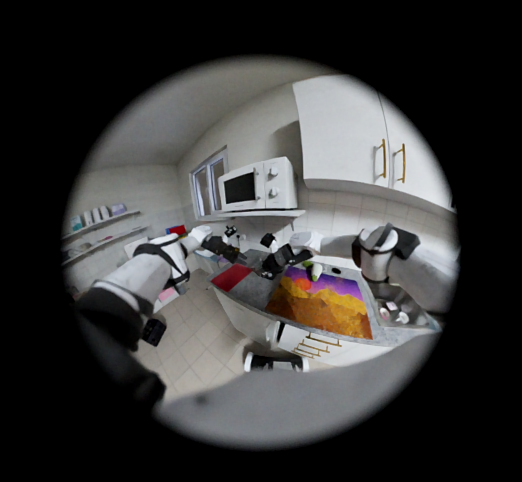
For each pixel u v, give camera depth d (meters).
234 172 0.453
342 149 0.217
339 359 0.384
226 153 0.762
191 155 0.970
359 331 0.246
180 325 0.988
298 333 0.450
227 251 0.446
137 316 0.056
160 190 1.204
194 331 0.953
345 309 0.364
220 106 0.375
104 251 0.545
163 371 0.397
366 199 0.412
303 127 0.236
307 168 0.333
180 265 0.208
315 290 0.520
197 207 1.459
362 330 0.244
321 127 0.203
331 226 0.627
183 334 0.880
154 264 0.127
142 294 0.078
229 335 0.966
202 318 1.151
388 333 0.170
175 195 1.498
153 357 0.481
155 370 0.364
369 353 0.234
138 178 0.777
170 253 0.181
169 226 1.565
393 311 0.323
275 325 0.459
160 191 1.211
